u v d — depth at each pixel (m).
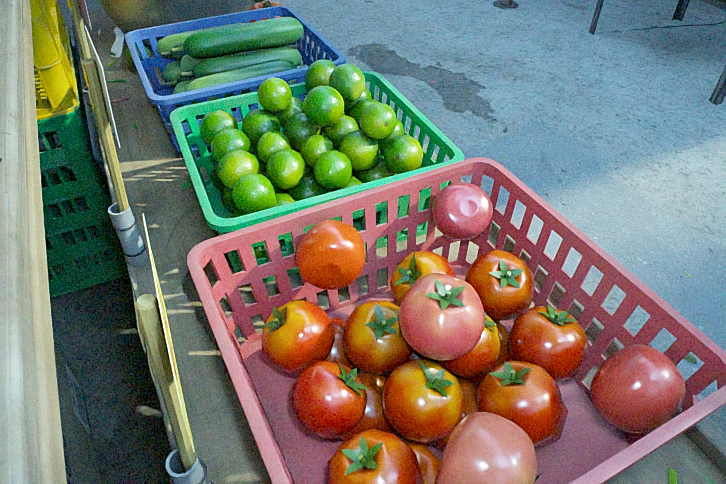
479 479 0.283
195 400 0.460
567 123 1.592
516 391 0.360
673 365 0.341
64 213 0.976
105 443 0.854
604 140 1.525
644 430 0.338
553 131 1.557
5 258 0.222
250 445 0.431
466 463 0.287
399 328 0.406
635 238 1.216
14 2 0.456
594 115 1.630
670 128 1.578
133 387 0.930
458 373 0.406
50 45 0.798
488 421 0.304
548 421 0.354
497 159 1.446
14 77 0.349
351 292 0.527
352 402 0.366
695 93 1.745
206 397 0.463
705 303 1.073
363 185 0.513
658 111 1.653
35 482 0.164
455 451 0.295
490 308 0.444
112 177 0.506
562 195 1.332
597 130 1.565
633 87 1.770
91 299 1.078
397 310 0.418
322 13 2.245
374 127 0.538
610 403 0.341
